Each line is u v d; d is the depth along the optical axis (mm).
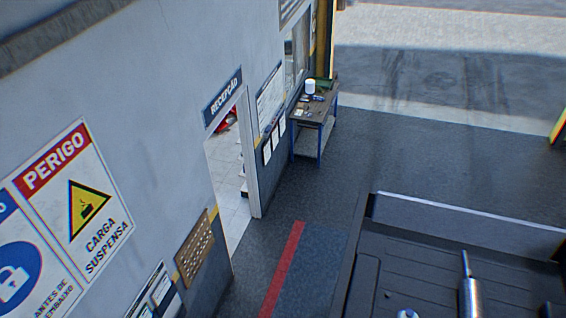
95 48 1862
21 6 1476
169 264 2983
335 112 6450
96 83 1911
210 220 3570
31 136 1623
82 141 1891
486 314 2593
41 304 1844
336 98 6260
